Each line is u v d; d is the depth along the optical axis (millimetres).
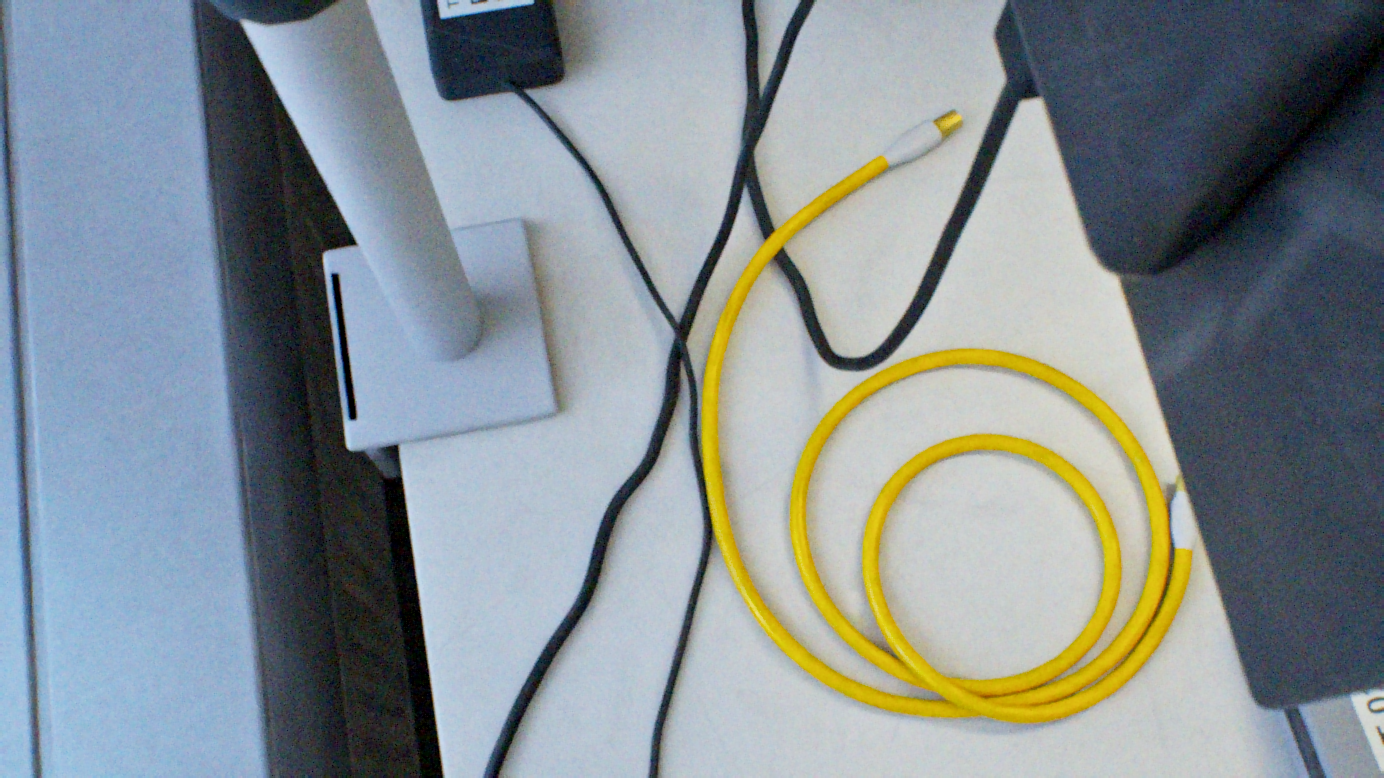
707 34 675
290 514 677
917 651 582
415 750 1033
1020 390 618
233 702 565
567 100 663
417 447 609
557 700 576
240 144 717
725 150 655
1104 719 574
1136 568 593
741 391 618
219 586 580
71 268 625
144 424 602
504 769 567
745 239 641
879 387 613
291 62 375
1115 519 600
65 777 556
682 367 621
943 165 653
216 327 616
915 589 590
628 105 663
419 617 1326
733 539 590
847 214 645
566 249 639
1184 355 331
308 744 629
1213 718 574
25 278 628
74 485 593
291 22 347
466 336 597
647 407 615
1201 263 313
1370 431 258
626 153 655
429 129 658
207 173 641
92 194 636
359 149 424
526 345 615
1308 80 229
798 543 589
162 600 578
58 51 660
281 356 722
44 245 628
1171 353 338
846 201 647
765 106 589
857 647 576
